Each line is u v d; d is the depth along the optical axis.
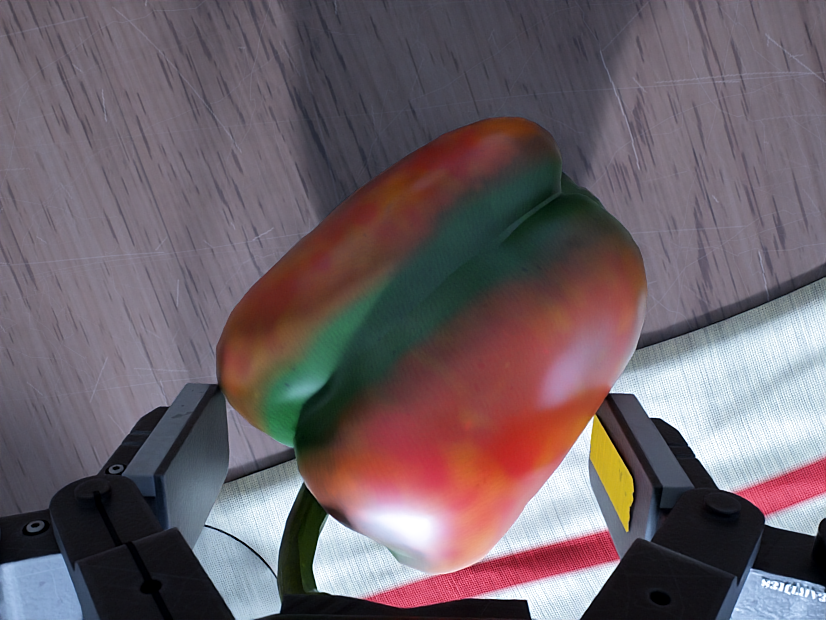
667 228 0.187
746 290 0.187
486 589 0.200
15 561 0.099
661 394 0.190
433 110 0.186
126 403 0.200
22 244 0.196
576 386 0.129
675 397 0.190
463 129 0.141
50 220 0.194
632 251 0.134
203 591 0.081
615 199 0.186
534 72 0.183
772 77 0.181
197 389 0.142
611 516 0.136
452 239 0.130
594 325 0.128
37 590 0.102
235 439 0.199
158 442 0.122
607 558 0.197
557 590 0.199
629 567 0.086
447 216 0.130
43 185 0.193
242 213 0.192
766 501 0.193
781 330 0.187
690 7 0.180
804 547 0.106
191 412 0.133
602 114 0.184
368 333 0.128
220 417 0.146
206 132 0.189
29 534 0.104
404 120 0.187
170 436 0.124
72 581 0.094
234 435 0.199
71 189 0.193
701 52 0.181
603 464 0.141
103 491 0.104
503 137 0.135
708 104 0.182
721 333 0.188
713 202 0.185
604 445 0.141
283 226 0.191
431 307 0.127
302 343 0.128
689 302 0.189
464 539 0.128
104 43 0.188
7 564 0.099
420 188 0.132
